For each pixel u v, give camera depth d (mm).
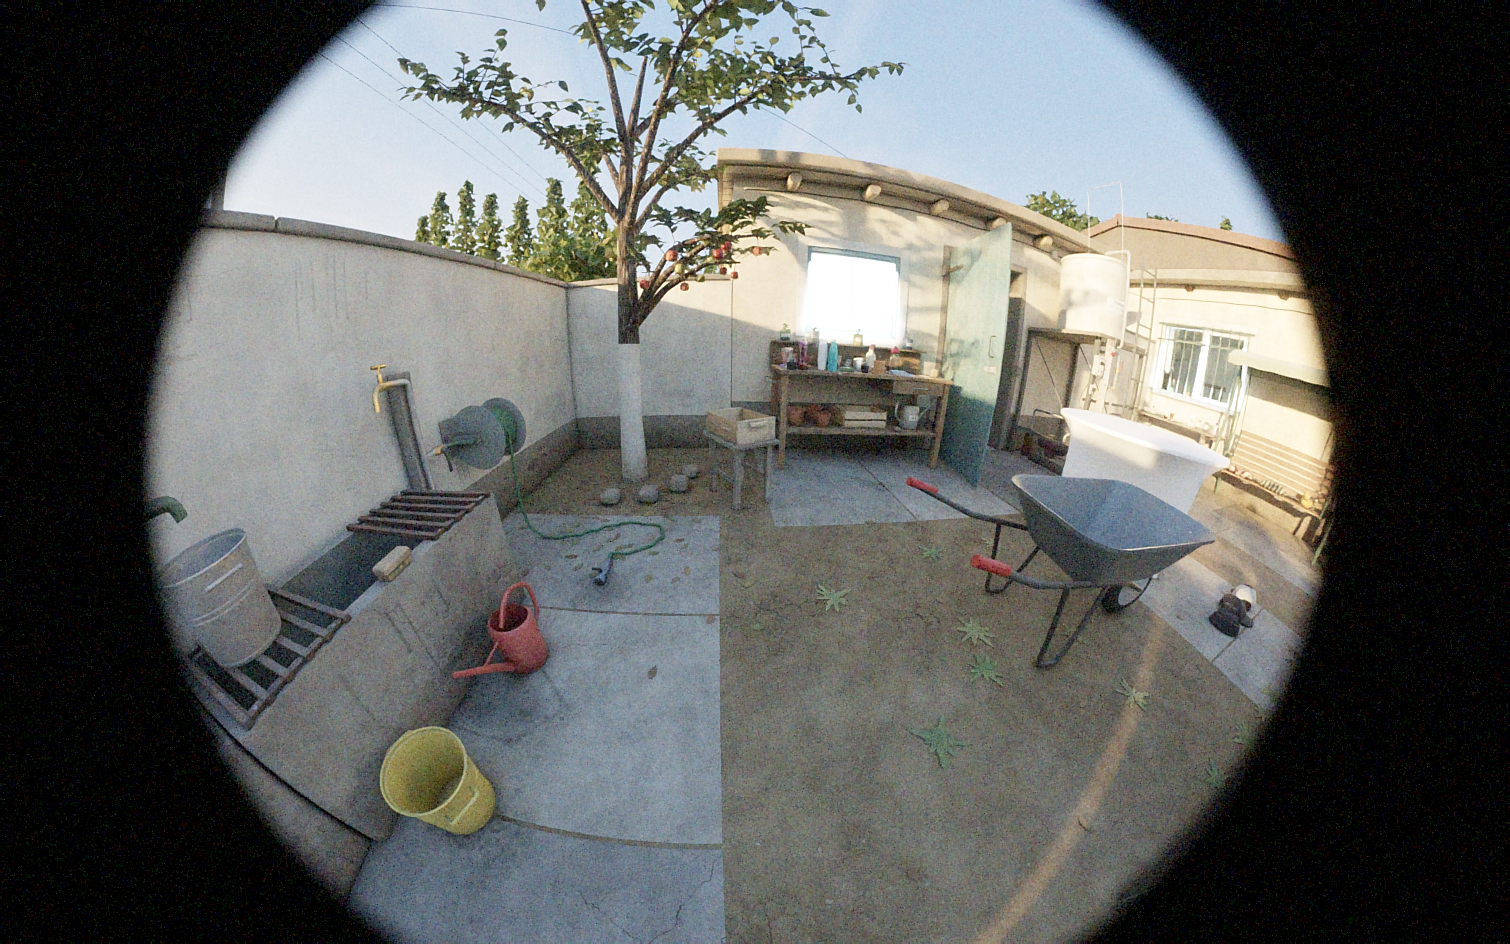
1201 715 462
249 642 272
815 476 2678
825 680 1013
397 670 589
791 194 2509
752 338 2982
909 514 2088
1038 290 2814
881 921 343
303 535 644
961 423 2693
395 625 620
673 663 1078
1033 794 526
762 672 1053
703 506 2191
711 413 2161
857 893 413
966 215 2551
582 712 863
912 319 2950
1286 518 1171
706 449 3278
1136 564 719
